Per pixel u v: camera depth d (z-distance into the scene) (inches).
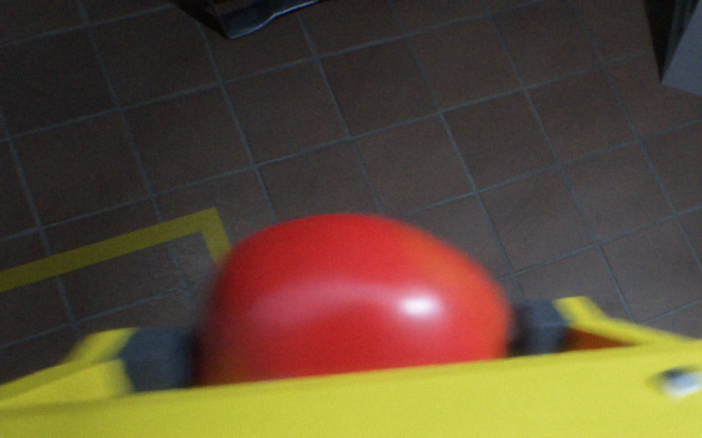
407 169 54.01
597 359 3.46
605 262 55.36
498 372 3.28
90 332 47.31
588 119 57.87
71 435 2.64
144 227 49.45
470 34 57.66
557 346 4.98
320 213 51.98
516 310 5.31
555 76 58.18
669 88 59.93
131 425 2.72
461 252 53.30
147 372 4.19
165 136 51.21
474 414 2.90
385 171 53.64
